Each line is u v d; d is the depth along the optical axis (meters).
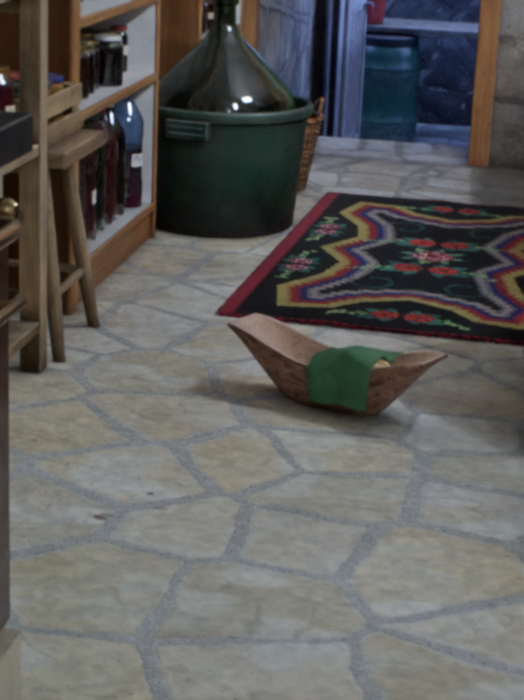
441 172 5.592
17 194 3.648
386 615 2.314
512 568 2.485
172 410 3.118
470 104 9.905
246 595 2.356
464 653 2.213
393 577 2.436
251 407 3.153
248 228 4.511
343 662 2.174
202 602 2.329
